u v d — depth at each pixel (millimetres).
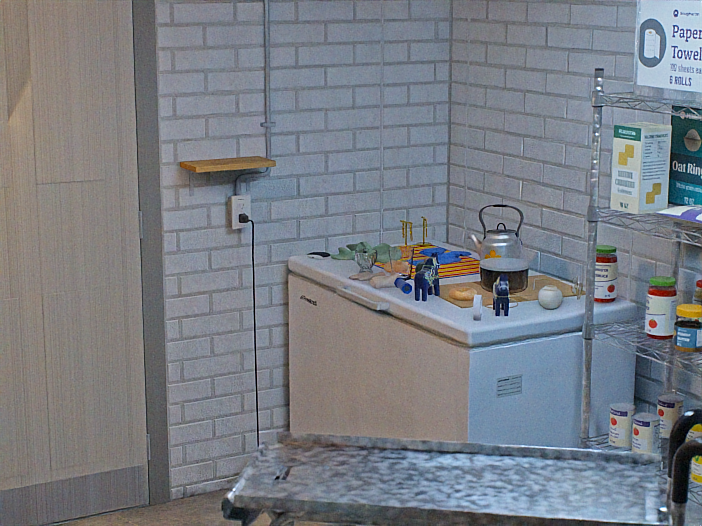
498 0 4631
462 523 2397
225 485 4793
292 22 4578
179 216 4504
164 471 4659
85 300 4391
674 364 4052
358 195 4835
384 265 4423
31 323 4319
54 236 4301
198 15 4401
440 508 2343
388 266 4394
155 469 4641
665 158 3634
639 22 3550
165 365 4583
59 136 4243
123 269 4440
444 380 3863
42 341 4349
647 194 3625
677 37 3419
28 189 4229
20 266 4264
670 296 3620
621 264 4208
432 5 4836
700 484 3529
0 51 4100
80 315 4392
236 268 4653
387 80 4803
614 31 4120
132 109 4349
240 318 4698
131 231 4428
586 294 3782
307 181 4721
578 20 4263
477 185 4854
